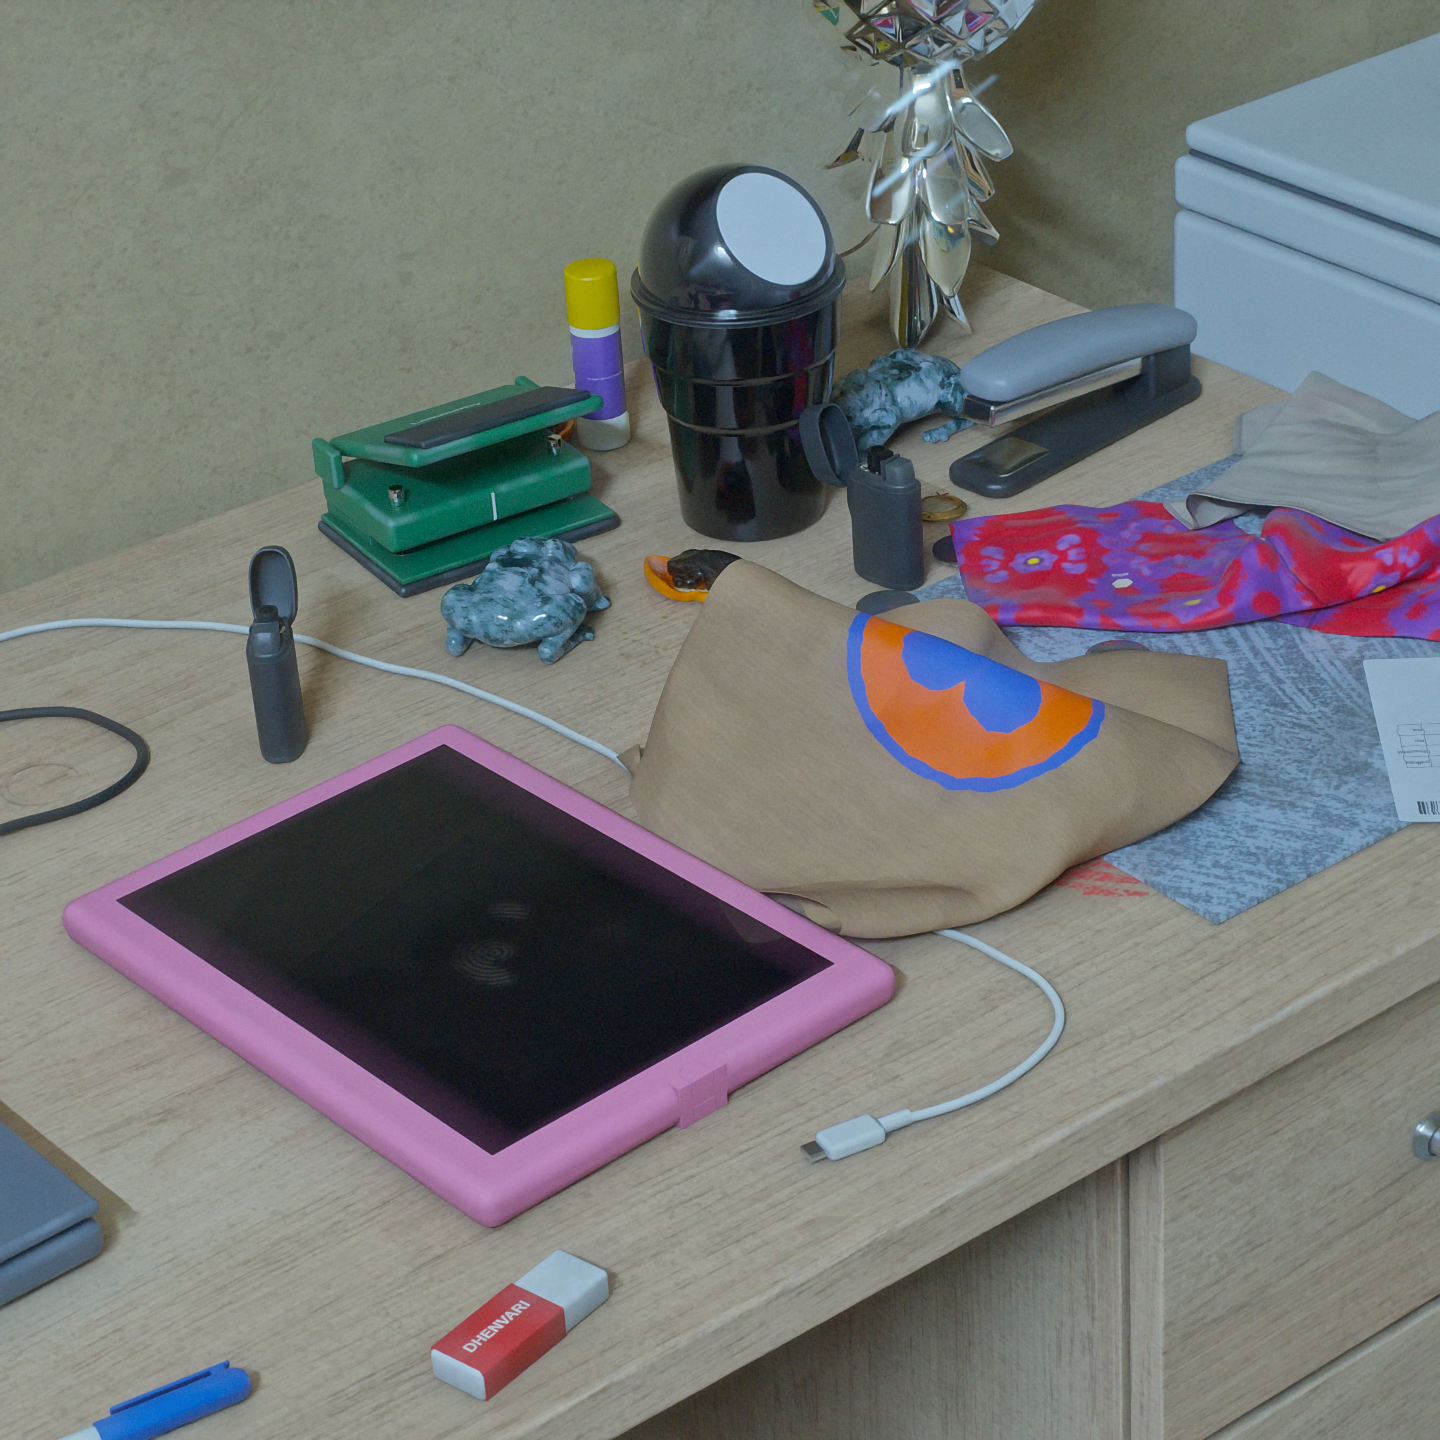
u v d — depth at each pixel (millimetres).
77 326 1611
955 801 1356
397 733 1482
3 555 1631
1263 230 1829
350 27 1641
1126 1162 1314
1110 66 1946
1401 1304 1425
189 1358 1146
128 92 1583
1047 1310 1387
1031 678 1358
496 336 1757
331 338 1698
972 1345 1442
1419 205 1744
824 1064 1262
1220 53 1995
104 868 1405
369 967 1302
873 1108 1238
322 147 1655
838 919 1338
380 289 1705
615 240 1781
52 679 1541
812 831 1372
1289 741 1427
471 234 1726
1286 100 1874
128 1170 1234
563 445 1635
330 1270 1180
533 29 1704
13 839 1429
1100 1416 1383
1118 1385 1365
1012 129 1919
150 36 1579
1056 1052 1260
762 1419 1614
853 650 1360
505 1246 1185
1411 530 1518
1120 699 1448
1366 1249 1396
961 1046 1266
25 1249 1166
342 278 1689
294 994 1290
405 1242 1190
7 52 1540
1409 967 1308
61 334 1607
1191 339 1693
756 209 1552
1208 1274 1337
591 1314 1152
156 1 1575
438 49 1675
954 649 1360
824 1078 1255
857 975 1279
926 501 1634
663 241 1548
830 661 1361
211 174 1624
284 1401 1125
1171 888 1341
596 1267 1154
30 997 1330
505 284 1749
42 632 1579
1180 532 1572
